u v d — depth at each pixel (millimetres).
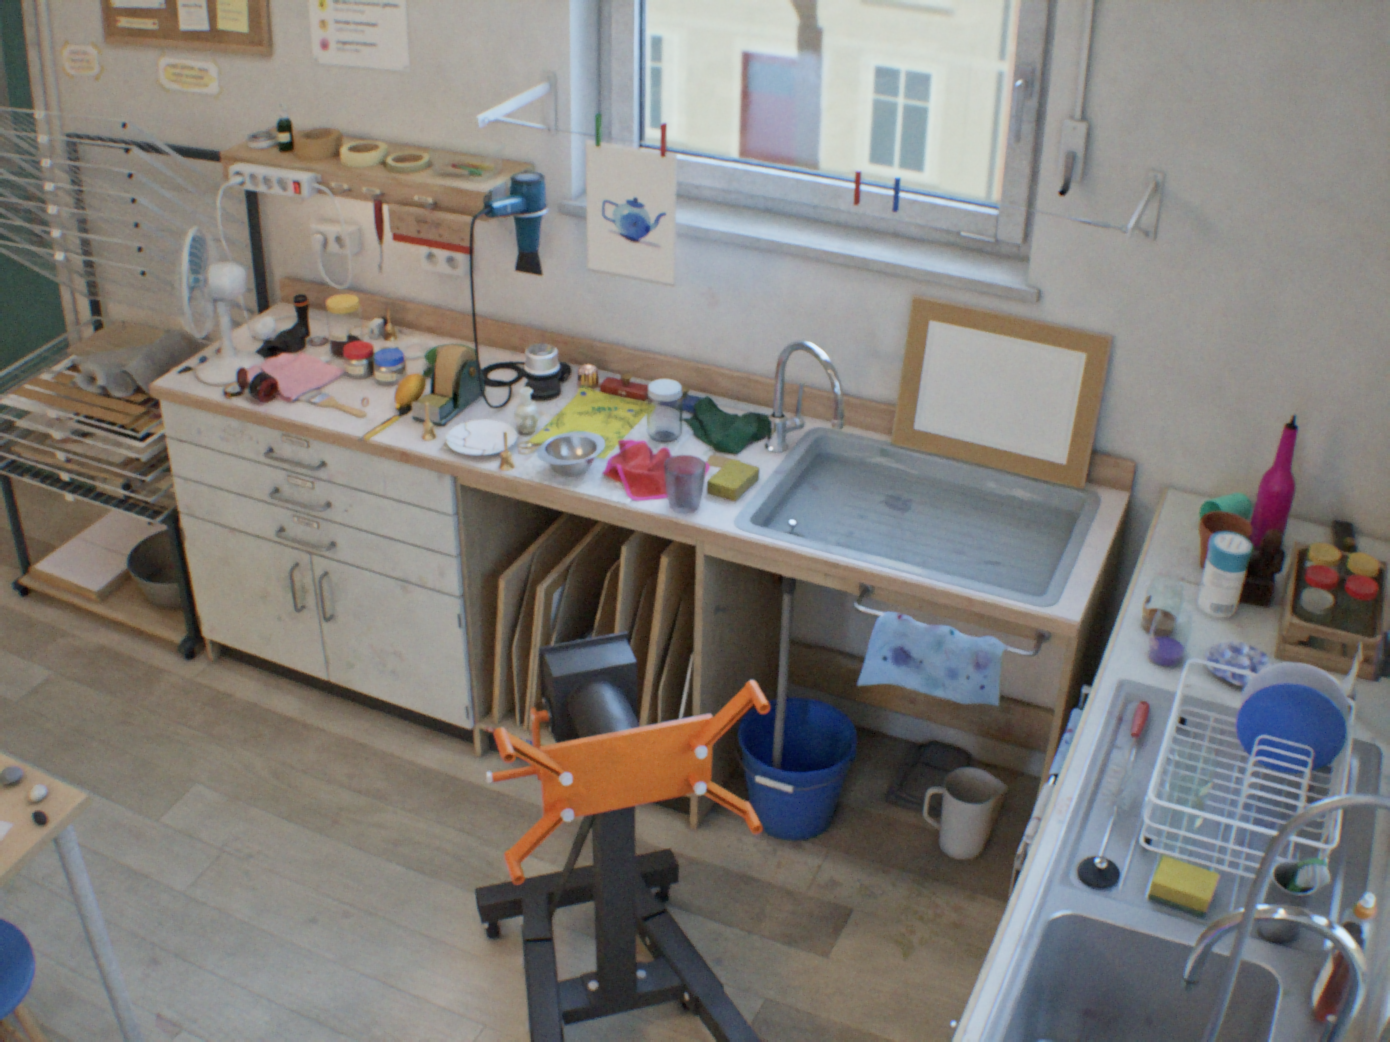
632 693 2818
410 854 3567
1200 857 2342
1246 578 2913
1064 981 2309
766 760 3750
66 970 3185
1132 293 3134
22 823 2551
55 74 4091
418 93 3625
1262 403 3125
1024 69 3099
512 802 3733
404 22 3537
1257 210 2929
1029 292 3212
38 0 3984
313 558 3739
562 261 3696
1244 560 2820
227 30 3754
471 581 3598
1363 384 3004
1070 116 3002
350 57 3650
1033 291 3208
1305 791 2355
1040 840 2374
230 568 3899
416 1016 3149
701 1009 3036
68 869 2674
